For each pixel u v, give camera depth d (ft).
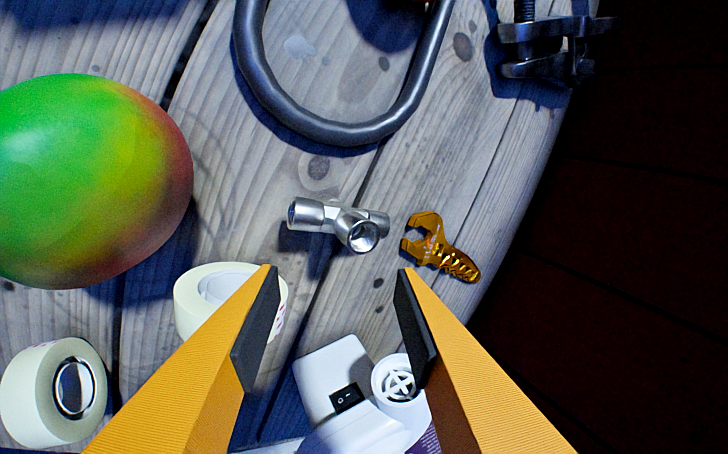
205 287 0.359
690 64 0.539
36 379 0.192
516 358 0.834
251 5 0.272
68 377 0.275
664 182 0.589
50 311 0.275
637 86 0.693
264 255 0.456
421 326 0.165
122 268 0.195
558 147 0.930
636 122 0.687
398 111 0.450
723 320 0.388
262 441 0.630
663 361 0.477
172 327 0.401
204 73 0.310
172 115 0.307
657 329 0.516
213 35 0.296
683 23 0.552
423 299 0.192
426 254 0.650
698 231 0.488
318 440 0.375
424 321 0.171
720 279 0.418
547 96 0.770
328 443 0.365
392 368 0.462
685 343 0.447
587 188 0.800
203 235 0.387
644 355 0.522
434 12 0.415
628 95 0.719
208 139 0.345
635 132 0.686
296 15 0.340
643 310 0.562
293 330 0.549
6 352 0.237
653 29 0.646
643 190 0.639
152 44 0.259
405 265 0.664
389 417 0.399
